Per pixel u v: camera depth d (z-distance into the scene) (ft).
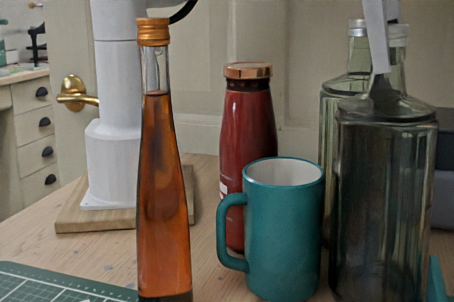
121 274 1.604
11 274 1.596
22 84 8.560
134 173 1.962
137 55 1.948
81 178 2.332
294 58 2.764
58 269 1.642
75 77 3.236
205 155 2.793
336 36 2.640
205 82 2.956
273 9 2.715
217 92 2.954
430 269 1.286
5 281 1.556
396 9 1.320
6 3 10.733
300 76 2.766
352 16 2.591
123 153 1.936
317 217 1.397
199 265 1.647
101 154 1.957
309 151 2.820
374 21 1.220
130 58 1.934
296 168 1.567
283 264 1.386
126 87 1.952
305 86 2.762
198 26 2.894
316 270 1.444
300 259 1.389
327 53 2.676
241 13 2.781
